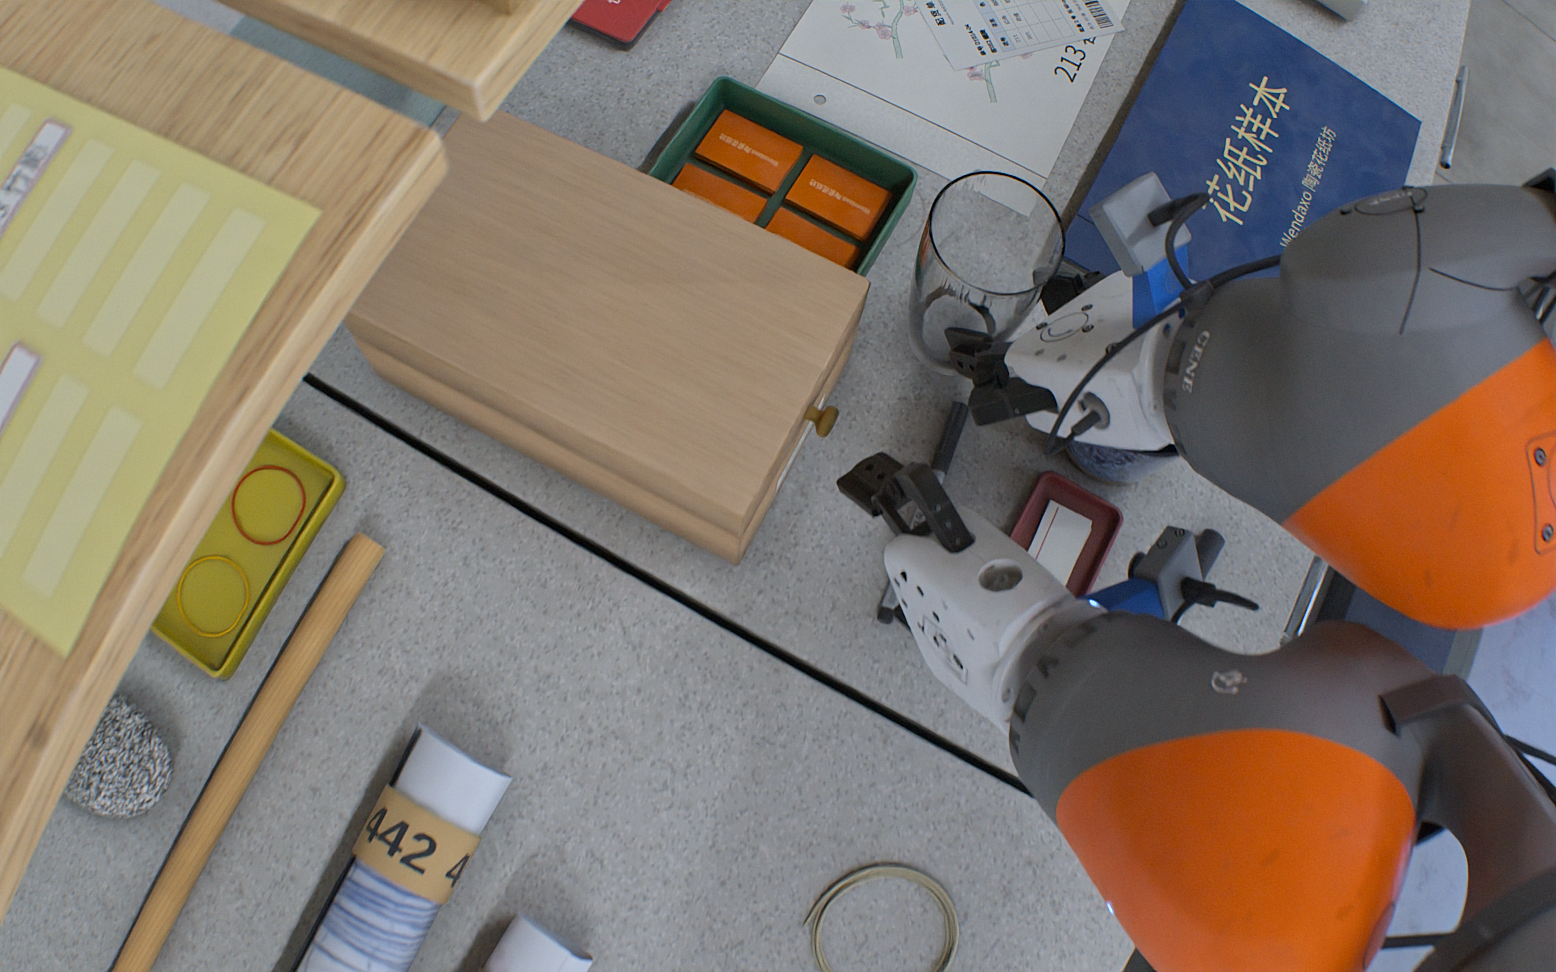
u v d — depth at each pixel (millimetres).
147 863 699
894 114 855
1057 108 863
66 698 261
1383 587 439
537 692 742
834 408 694
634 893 712
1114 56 881
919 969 706
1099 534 778
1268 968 392
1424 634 1439
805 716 744
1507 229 385
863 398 798
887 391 800
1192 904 413
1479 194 404
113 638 268
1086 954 710
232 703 730
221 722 726
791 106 854
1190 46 866
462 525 767
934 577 601
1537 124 1979
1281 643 842
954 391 802
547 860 715
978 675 602
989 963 708
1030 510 780
